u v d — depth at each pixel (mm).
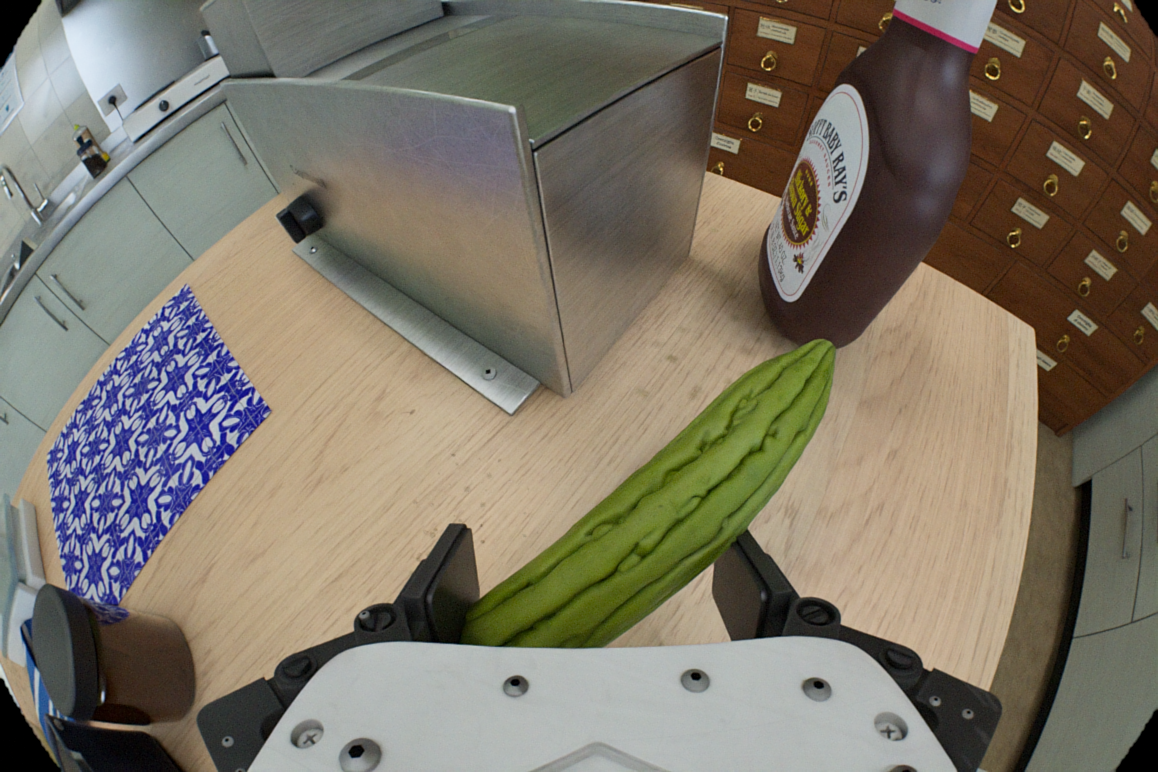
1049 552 817
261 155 271
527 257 143
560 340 185
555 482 206
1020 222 759
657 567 100
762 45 908
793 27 821
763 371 123
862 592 164
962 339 239
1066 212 639
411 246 206
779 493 195
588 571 101
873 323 250
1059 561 792
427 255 201
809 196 188
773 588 87
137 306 943
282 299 298
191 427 233
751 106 1065
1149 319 545
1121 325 643
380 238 228
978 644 138
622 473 206
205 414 239
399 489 207
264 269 324
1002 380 218
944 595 156
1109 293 638
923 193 133
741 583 101
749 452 110
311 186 242
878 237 153
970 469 189
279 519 198
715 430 113
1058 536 835
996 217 804
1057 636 669
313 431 229
